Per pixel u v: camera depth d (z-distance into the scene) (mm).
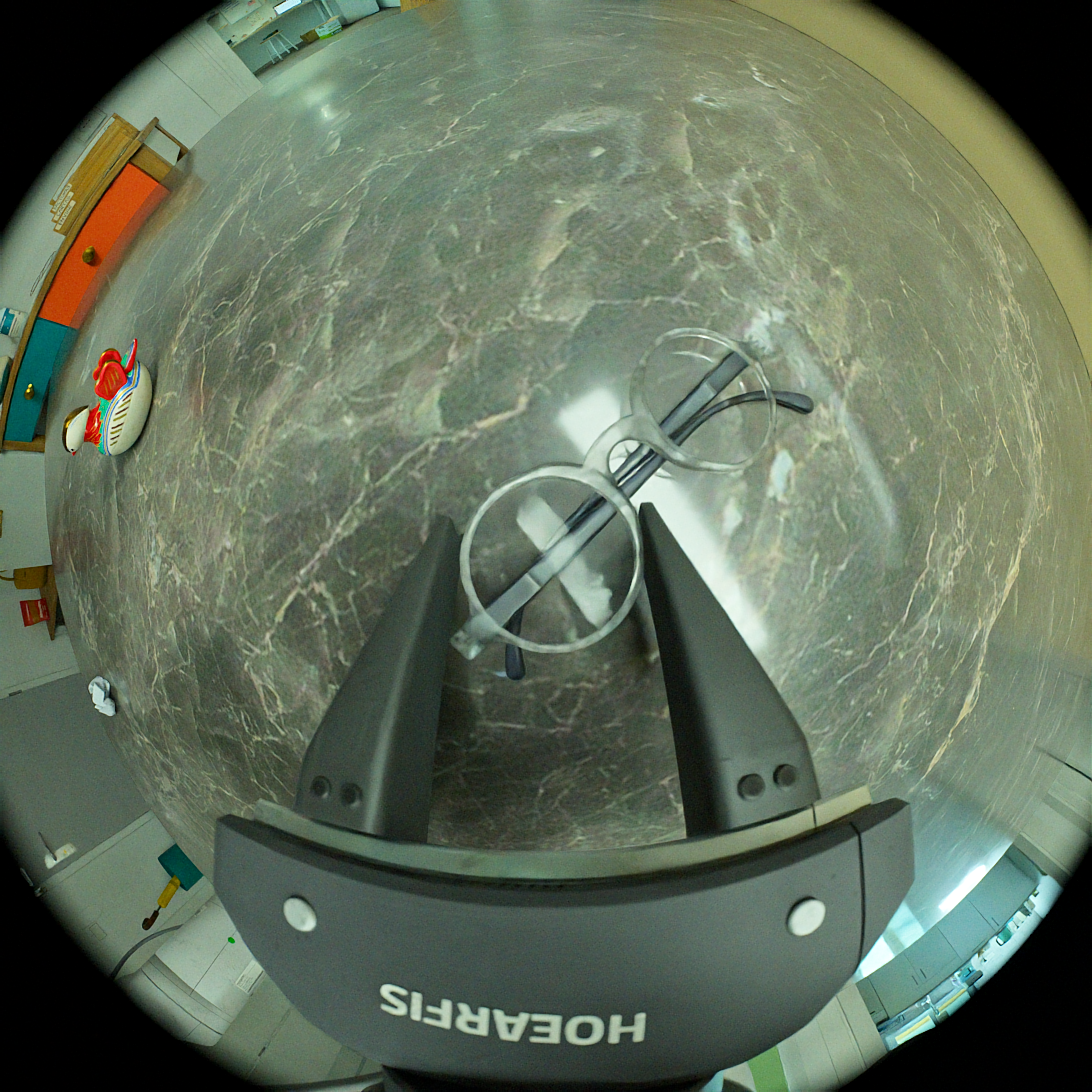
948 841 106
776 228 106
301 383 124
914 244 96
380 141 117
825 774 115
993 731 103
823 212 103
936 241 92
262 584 130
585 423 117
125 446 124
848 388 109
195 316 129
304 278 123
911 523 108
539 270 116
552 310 116
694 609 74
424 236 118
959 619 107
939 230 90
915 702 110
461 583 123
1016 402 93
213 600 133
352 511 125
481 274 117
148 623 141
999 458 99
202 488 131
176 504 134
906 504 108
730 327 112
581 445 118
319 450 125
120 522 141
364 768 53
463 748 126
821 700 115
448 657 124
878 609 111
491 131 113
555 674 122
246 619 131
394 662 70
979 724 105
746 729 53
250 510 129
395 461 122
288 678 131
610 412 117
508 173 114
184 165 133
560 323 116
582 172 112
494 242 116
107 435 106
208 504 131
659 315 114
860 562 112
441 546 97
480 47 106
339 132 118
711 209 109
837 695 114
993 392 97
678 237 111
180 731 144
